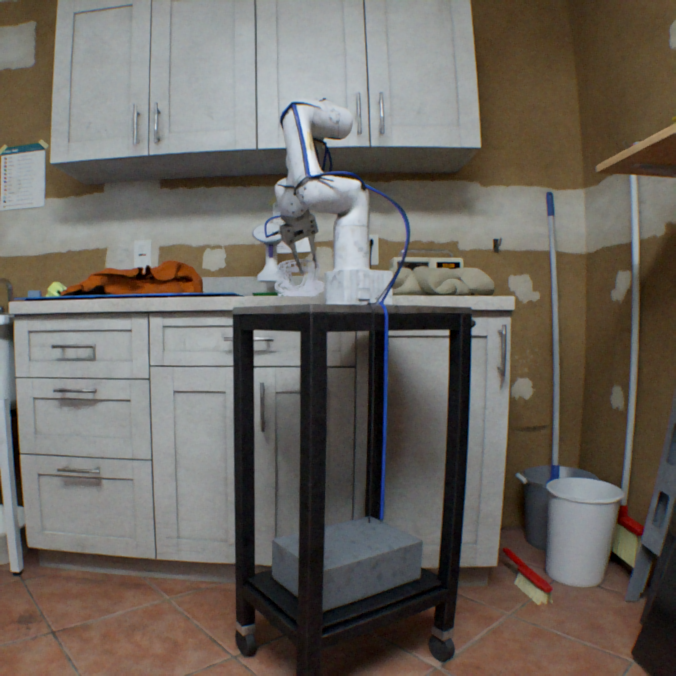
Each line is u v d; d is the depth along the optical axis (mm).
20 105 2172
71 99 1816
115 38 1781
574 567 1510
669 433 1322
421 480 1523
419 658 1236
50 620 1419
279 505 1578
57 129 1821
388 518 1542
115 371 1601
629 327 1642
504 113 1941
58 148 1826
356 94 1693
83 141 1813
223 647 1318
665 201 1404
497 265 1989
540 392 2002
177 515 1617
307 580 997
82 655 1262
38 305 1590
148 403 1595
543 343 1988
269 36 1711
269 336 1547
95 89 1803
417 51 1664
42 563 1756
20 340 1631
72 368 1617
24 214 2202
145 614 1478
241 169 1997
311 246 1514
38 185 2185
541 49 1900
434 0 1642
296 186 1130
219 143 1758
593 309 1894
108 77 1794
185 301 1535
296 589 1164
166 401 1588
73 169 1923
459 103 1654
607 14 1593
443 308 1117
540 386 2000
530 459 2024
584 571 1497
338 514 1551
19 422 1652
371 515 1439
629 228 1617
